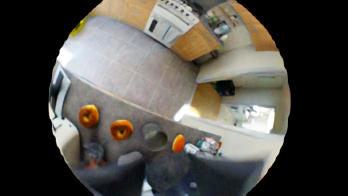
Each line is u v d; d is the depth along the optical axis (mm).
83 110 174
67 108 135
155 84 1269
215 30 639
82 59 595
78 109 175
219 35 744
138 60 1095
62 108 112
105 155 230
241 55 856
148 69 1191
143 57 1129
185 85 1589
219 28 579
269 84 938
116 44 871
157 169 52
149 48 1160
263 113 2171
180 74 1512
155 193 227
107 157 233
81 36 402
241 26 489
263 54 440
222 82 2068
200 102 1862
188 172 303
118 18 698
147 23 786
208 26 598
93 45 653
